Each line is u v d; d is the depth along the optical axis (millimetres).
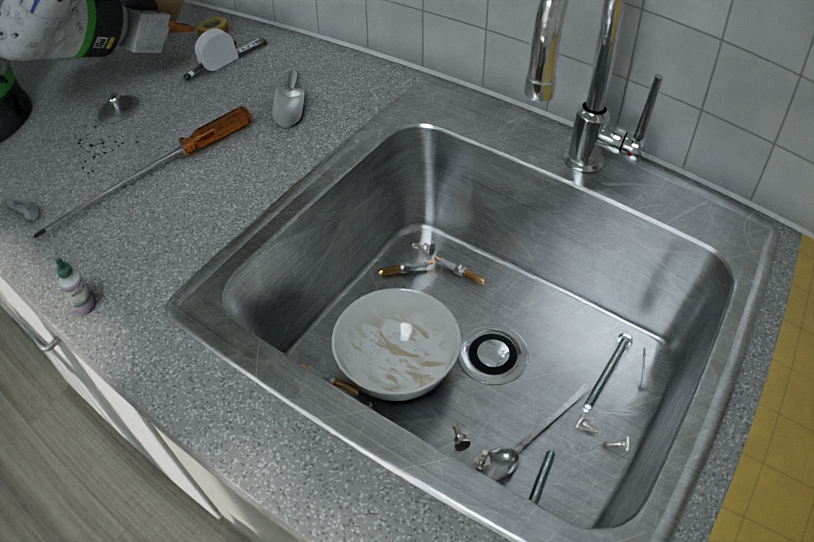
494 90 868
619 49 708
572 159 763
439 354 780
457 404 754
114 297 649
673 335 783
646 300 785
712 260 685
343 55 953
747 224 704
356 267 876
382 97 873
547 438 720
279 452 535
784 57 578
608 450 706
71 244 702
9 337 1708
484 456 667
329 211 770
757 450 515
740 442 523
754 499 483
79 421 1532
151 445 1048
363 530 489
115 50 1015
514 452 700
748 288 639
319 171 766
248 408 563
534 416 740
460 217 898
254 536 1142
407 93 872
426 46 884
